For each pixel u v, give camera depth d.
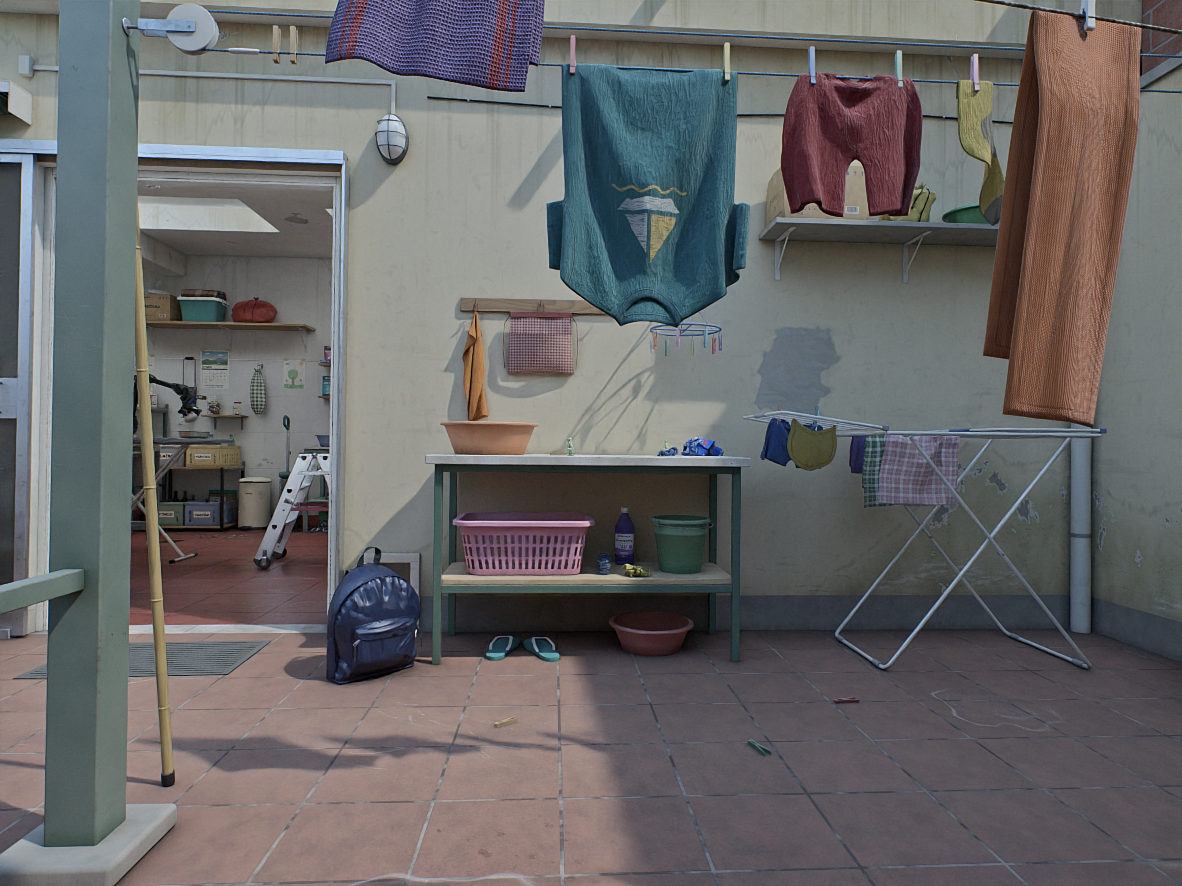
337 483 3.118
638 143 1.489
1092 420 0.922
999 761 1.897
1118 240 0.913
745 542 3.228
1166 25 3.104
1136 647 3.013
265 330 7.033
